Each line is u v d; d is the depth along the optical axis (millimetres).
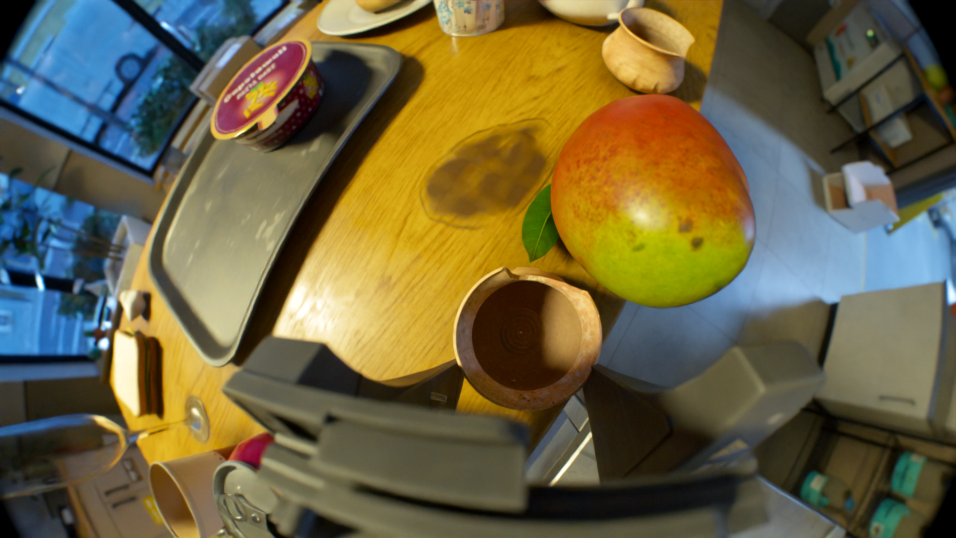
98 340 918
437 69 229
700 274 80
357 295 204
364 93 231
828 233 939
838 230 925
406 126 222
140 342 208
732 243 71
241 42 800
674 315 1037
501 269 133
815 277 930
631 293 106
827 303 894
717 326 1000
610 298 182
